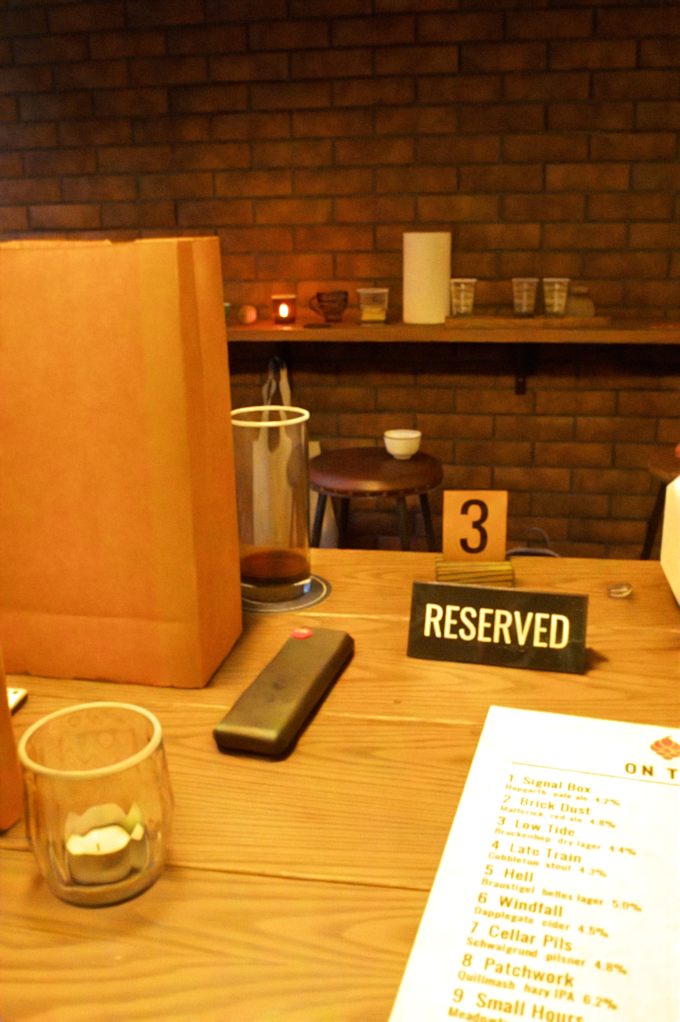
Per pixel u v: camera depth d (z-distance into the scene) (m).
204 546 0.598
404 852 0.449
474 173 2.473
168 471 0.571
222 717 0.575
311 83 2.467
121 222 2.658
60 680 0.624
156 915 0.409
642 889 0.418
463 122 2.439
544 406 2.632
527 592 0.634
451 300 2.583
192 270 0.558
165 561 0.589
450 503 0.750
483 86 2.405
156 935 0.398
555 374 2.600
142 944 0.393
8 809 0.468
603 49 2.334
